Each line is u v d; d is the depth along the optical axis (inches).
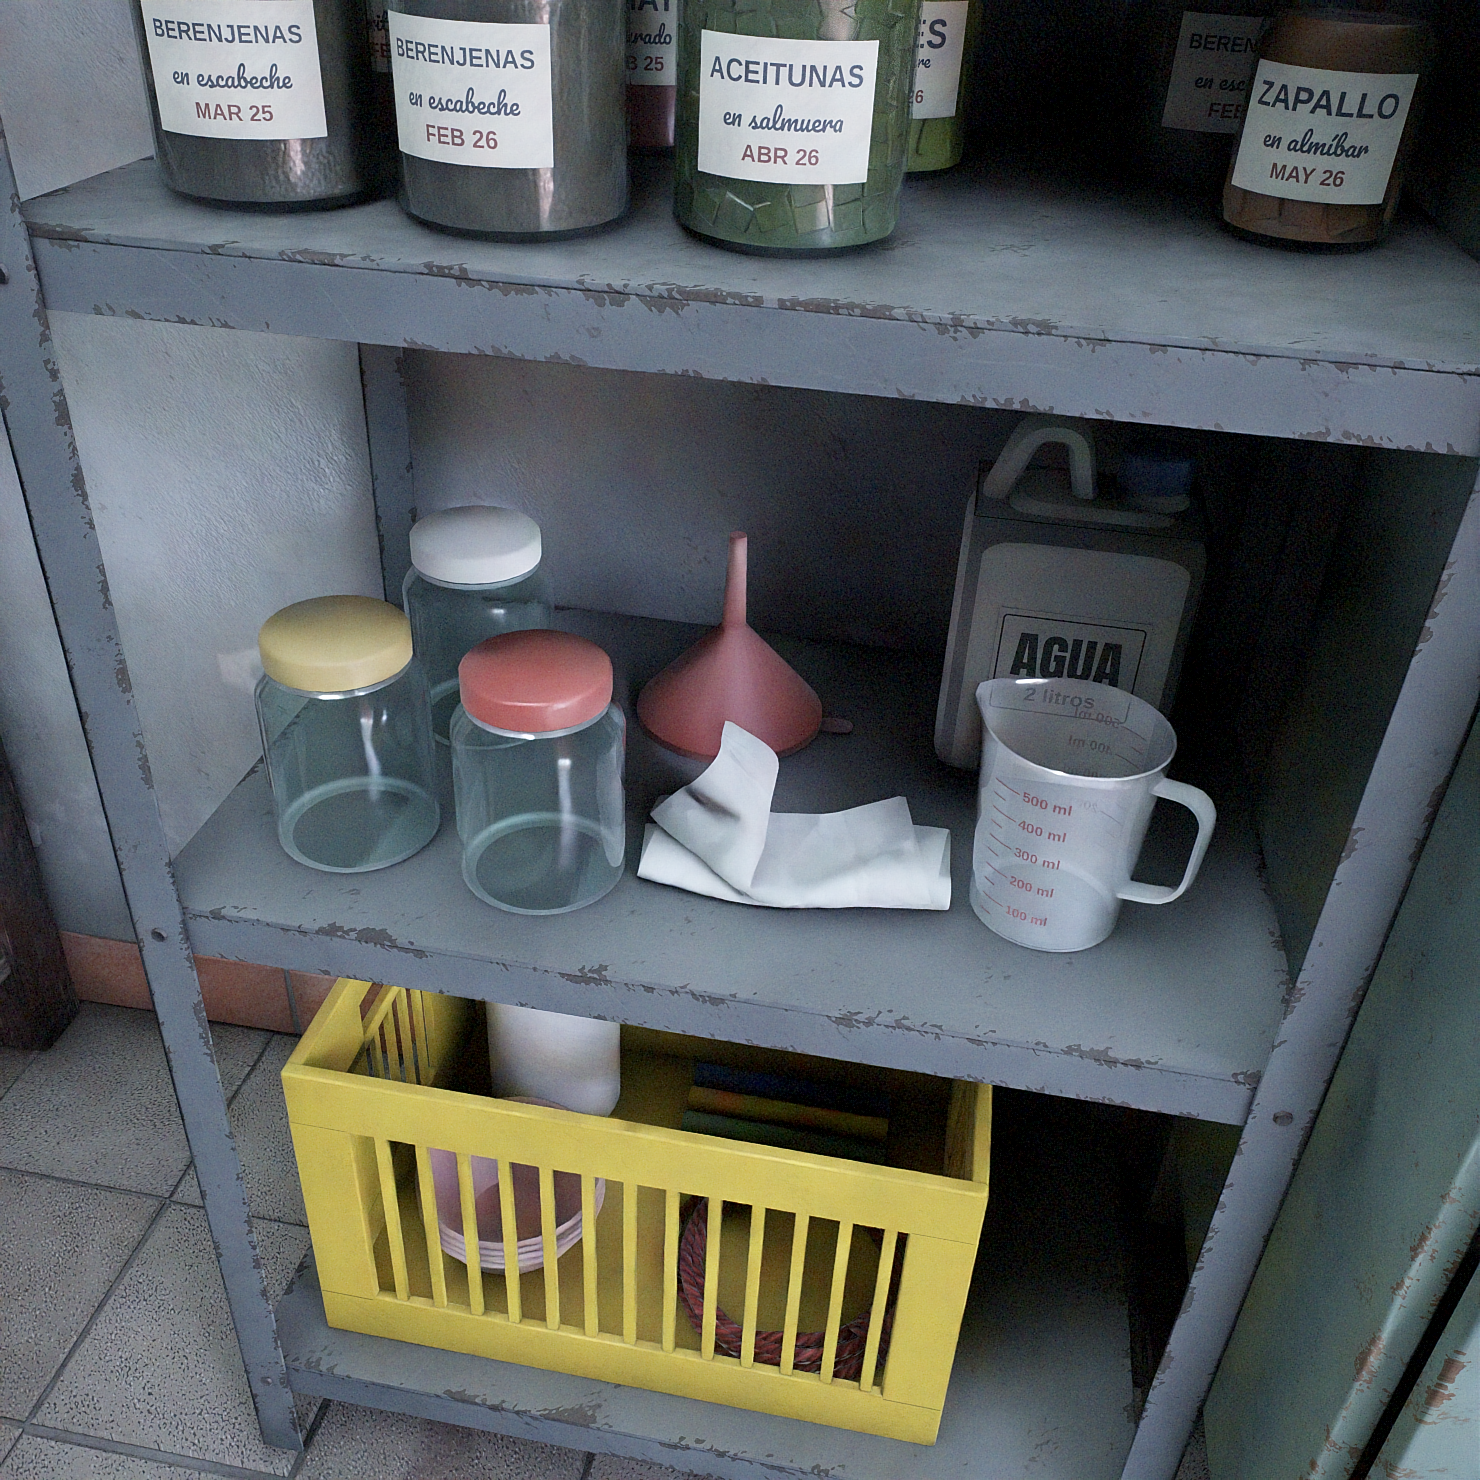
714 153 20.70
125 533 41.77
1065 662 31.57
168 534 41.51
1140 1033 26.71
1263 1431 31.05
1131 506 30.50
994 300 20.10
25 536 42.49
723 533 38.21
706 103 20.45
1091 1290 40.15
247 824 30.95
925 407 35.31
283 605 42.14
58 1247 44.42
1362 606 32.00
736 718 33.71
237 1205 33.50
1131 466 30.26
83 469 40.83
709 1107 44.08
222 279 21.08
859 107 20.17
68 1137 48.05
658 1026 27.92
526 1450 39.58
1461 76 29.45
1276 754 37.79
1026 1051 26.50
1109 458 35.16
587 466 37.87
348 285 20.77
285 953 28.74
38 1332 41.97
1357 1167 27.42
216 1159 32.67
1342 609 33.53
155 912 28.55
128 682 25.46
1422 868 26.15
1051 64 30.69
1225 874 30.95
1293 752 36.12
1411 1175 24.71
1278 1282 31.41
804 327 19.87
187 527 41.26
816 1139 42.89
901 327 19.63
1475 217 28.14
